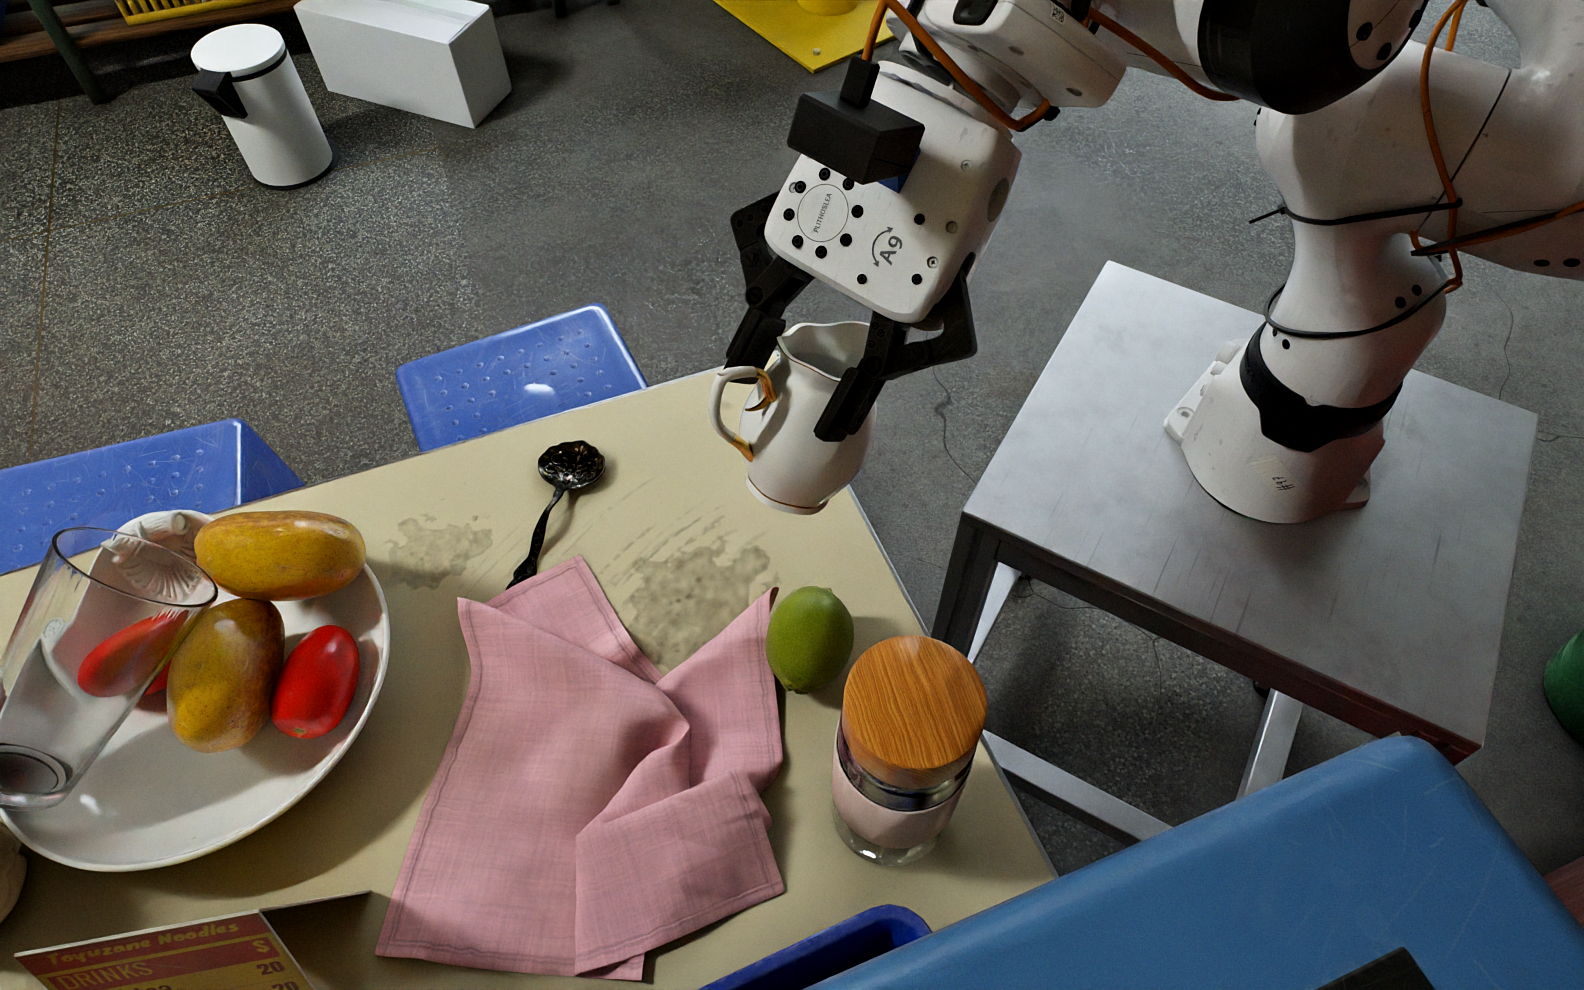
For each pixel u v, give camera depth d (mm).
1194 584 842
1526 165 594
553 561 729
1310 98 445
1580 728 1395
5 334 1842
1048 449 926
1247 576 847
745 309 1906
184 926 447
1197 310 1038
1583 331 1899
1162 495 896
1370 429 805
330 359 1816
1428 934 225
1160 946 223
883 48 2454
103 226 2025
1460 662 802
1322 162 651
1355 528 878
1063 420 947
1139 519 881
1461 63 617
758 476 548
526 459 784
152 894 588
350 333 1855
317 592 638
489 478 772
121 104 2276
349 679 622
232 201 2077
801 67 2400
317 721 602
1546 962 222
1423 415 957
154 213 2051
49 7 2101
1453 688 788
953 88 475
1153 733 1411
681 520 751
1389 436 941
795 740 650
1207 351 1003
